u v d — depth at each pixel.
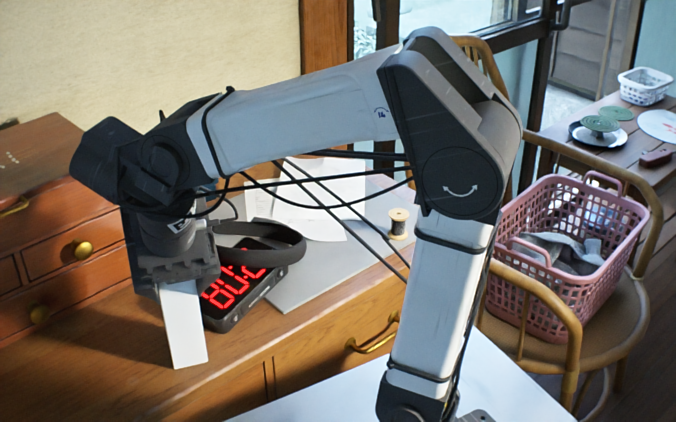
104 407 0.800
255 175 1.261
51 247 0.881
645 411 1.875
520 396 0.809
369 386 0.828
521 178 2.249
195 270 0.733
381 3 1.506
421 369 0.611
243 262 0.965
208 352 0.881
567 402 1.524
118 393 0.820
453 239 0.530
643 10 2.357
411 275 0.572
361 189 1.205
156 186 0.591
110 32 1.109
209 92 1.291
